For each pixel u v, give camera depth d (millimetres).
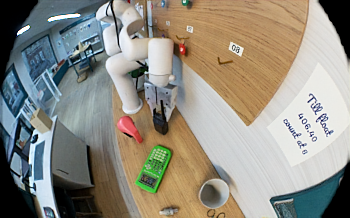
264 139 171
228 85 205
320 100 52
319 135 56
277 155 142
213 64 222
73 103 1796
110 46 358
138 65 419
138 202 309
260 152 185
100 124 1523
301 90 81
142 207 297
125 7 271
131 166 401
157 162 403
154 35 502
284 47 76
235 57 162
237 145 255
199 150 462
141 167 403
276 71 103
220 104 276
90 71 2671
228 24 139
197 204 315
